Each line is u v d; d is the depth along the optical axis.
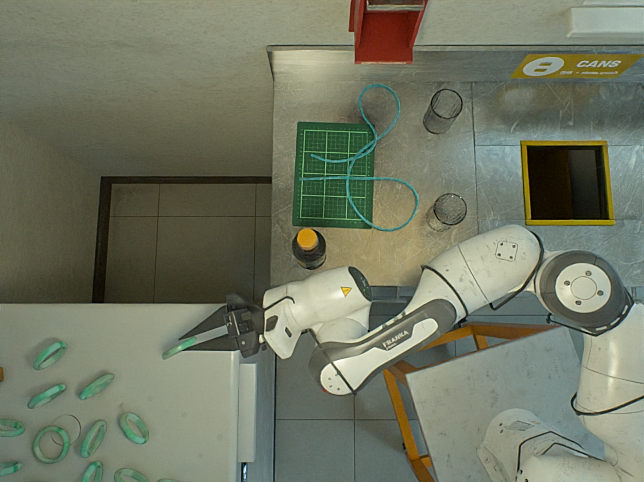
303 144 1.076
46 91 1.185
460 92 1.097
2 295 1.332
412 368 1.137
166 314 1.026
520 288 0.758
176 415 0.995
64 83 1.144
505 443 0.980
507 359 1.084
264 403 1.481
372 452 1.838
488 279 0.750
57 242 1.603
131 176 1.908
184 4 0.852
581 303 0.654
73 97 1.218
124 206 1.982
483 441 1.058
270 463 1.639
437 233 1.049
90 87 1.164
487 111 1.090
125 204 1.983
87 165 1.772
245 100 1.234
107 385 1.004
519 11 0.872
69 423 0.993
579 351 1.891
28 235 1.448
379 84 1.095
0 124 1.323
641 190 1.062
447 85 1.100
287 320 0.827
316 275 0.837
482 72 1.059
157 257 1.951
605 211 1.063
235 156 1.670
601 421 0.692
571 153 1.401
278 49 0.974
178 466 0.980
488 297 0.767
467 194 1.062
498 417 1.057
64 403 0.999
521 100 1.094
